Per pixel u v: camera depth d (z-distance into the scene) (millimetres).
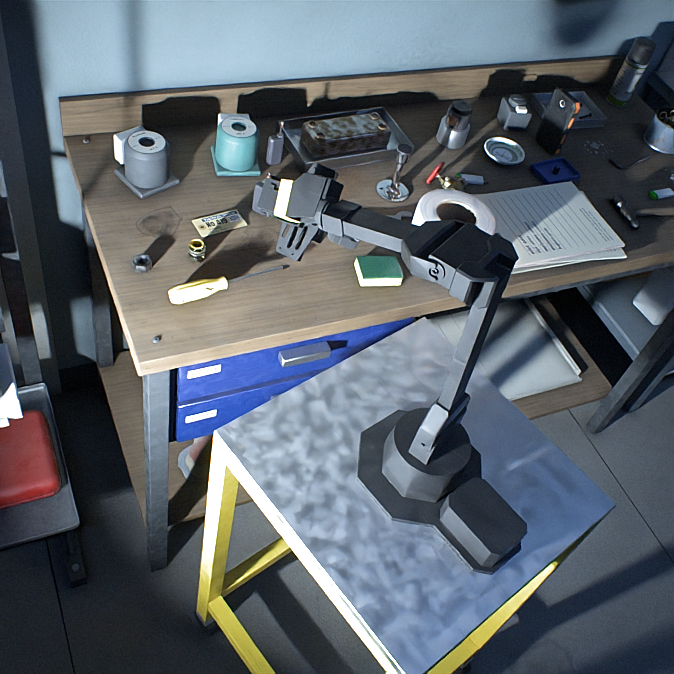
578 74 2032
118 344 2154
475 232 961
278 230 1508
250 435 1236
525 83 1979
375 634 1069
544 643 2004
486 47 1862
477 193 1698
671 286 2426
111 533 1982
